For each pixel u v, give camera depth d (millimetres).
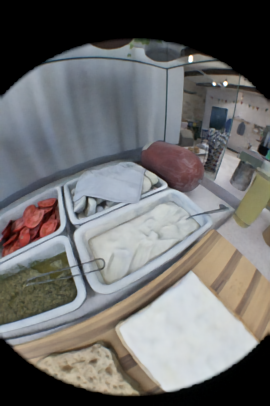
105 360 76
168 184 410
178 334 93
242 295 127
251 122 2821
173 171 359
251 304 111
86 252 230
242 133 3442
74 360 72
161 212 327
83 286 179
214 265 173
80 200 319
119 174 371
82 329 117
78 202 322
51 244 241
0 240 250
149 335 97
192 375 54
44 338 96
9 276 202
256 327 82
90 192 325
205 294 122
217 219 350
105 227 296
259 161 1015
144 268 201
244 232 250
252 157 1086
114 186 331
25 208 370
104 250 258
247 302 116
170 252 219
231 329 83
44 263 243
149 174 384
